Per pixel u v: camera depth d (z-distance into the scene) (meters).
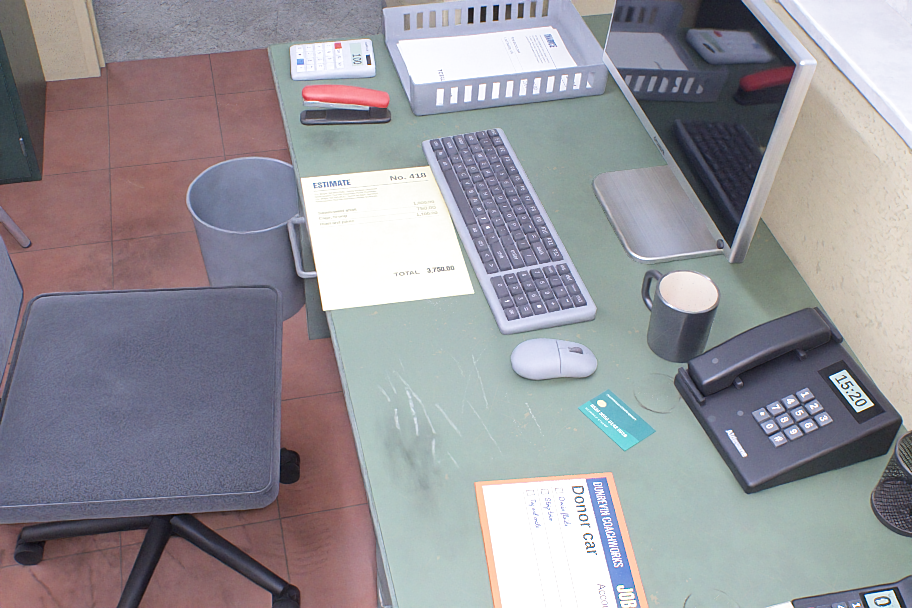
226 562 1.956
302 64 1.913
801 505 1.287
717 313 1.517
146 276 2.611
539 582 1.195
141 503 1.604
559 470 1.312
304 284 2.364
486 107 1.857
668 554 1.232
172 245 2.695
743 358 1.352
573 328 1.486
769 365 1.381
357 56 1.929
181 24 3.451
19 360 1.790
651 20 1.561
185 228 2.743
